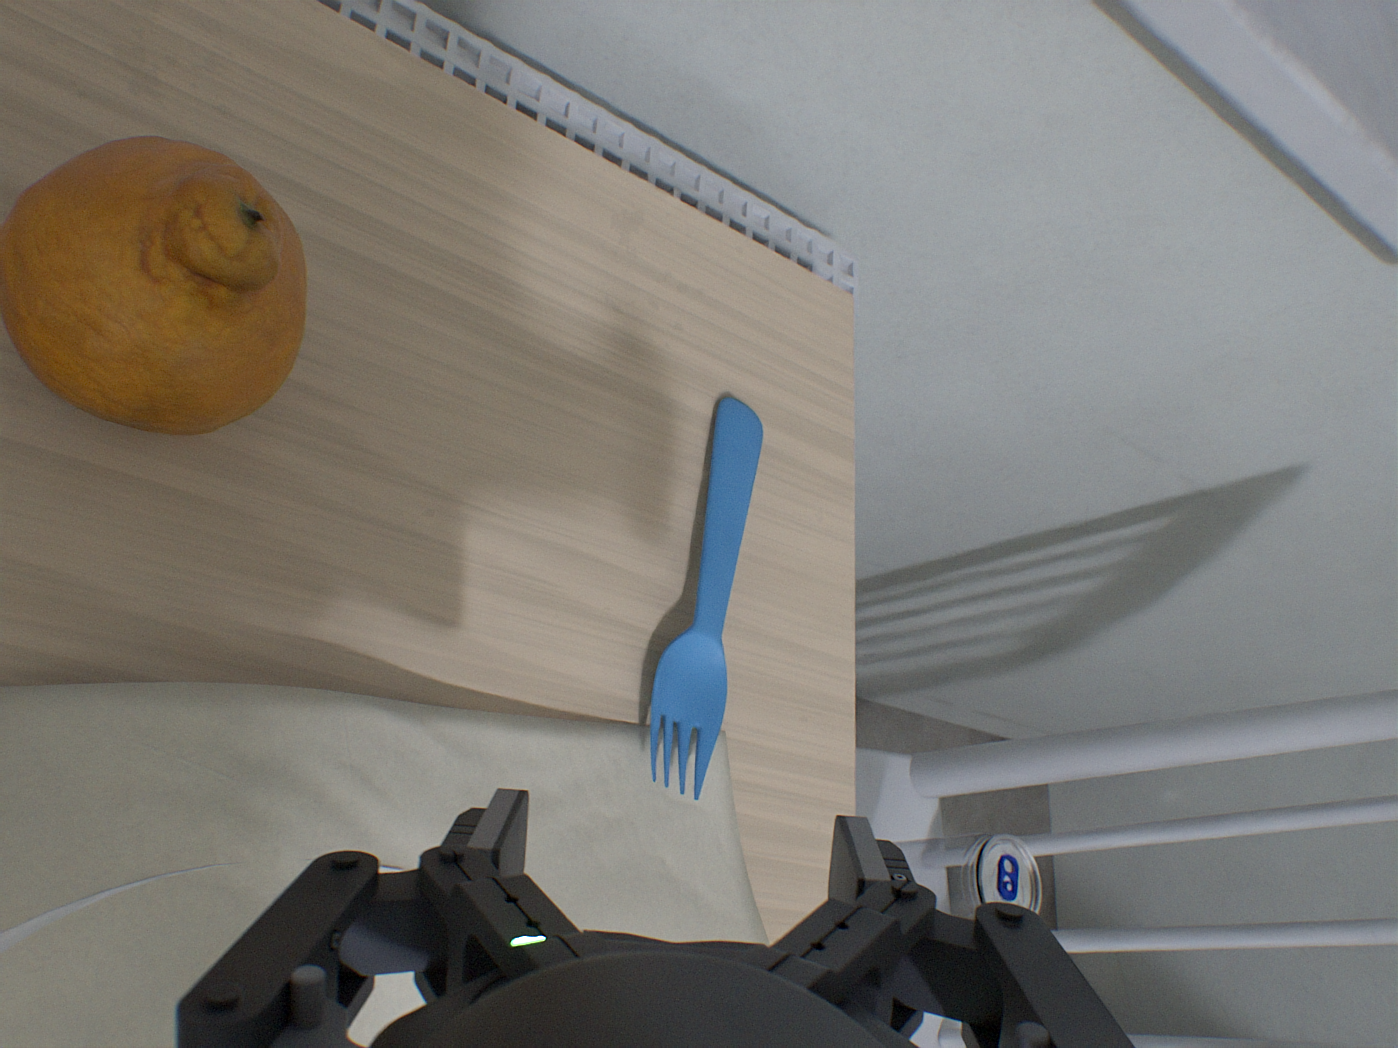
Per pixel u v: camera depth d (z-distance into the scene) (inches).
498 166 15.74
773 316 18.49
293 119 13.92
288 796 10.93
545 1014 4.72
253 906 10.41
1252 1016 54.73
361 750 11.64
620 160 19.30
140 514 11.59
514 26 19.38
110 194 9.76
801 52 19.60
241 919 10.32
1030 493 35.44
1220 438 31.56
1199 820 28.24
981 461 33.58
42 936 9.40
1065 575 41.75
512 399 14.84
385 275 14.14
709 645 15.23
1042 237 23.88
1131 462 33.16
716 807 14.99
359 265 13.95
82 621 10.99
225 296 9.95
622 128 19.47
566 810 13.29
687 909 13.82
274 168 13.58
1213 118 20.53
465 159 15.41
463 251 14.98
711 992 4.82
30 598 10.77
